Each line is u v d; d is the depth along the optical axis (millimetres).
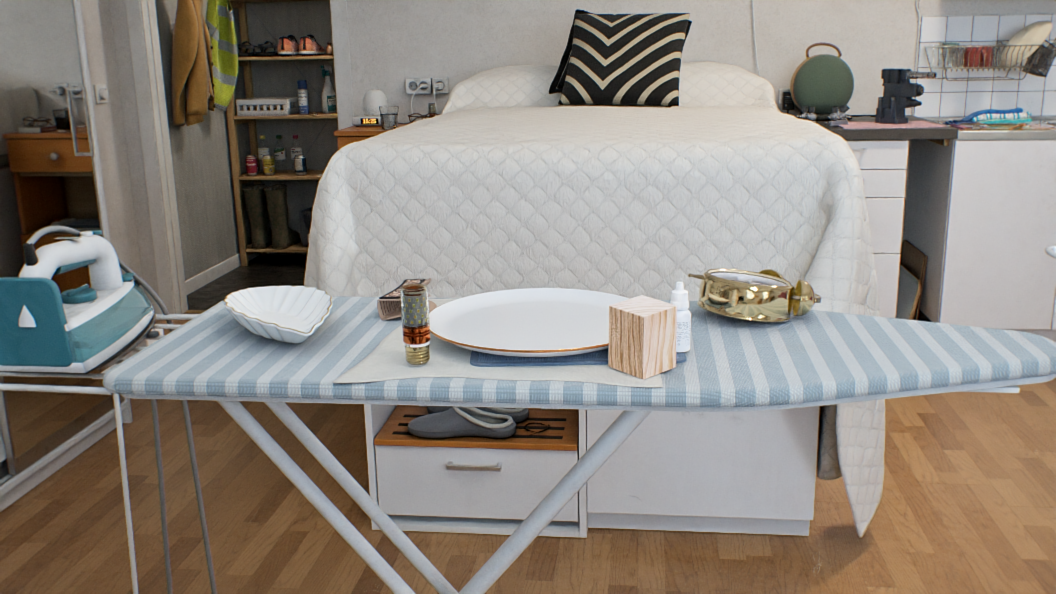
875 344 1108
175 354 1118
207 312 1293
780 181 2208
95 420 3174
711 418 2408
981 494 2729
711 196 2232
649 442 2442
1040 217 3553
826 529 2552
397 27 4231
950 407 3370
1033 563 2370
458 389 1002
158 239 4589
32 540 2571
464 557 2446
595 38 3512
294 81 5781
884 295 3655
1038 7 3927
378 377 1026
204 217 5304
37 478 2893
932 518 2599
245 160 5636
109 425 3280
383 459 2538
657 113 3070
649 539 2517
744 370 1029
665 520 2550
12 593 2321
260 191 5621
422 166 2298
